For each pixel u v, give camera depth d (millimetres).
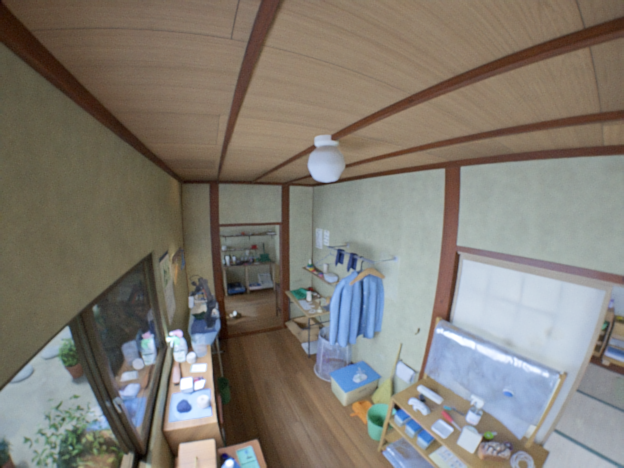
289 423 1750
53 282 356
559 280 845
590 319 689
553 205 851
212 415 978
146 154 1052
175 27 296
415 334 1699
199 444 816
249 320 3766
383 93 590
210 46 369
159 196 1499
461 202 1363
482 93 498
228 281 5195
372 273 1921
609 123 425
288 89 587
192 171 1989
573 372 718
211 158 1481
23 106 237
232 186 2940
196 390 1142
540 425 723
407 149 1183
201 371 1321
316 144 1073
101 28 245
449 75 448
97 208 593
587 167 683
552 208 857
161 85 489
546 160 858
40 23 178
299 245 3488
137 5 225
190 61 410
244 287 5383
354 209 2515
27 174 277
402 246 1887
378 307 2122
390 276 2032
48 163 339
